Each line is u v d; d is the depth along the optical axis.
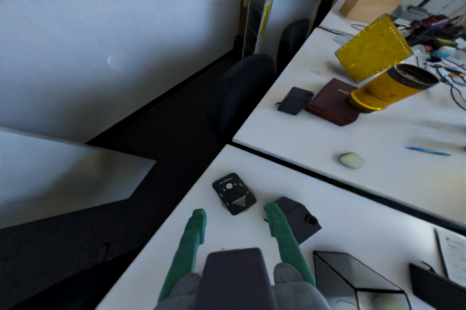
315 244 0.218
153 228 0.735
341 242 0.224
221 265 0.053
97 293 0.171
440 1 1.194
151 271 0.180
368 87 0.272
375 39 0.351
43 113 0.631
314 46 0.551
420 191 0.265
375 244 0.229
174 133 1.053
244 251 0.060
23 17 0.456
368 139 0.320
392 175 0.276
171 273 0.075
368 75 0.402
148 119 1.089
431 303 0.182
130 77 0.867
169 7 0.816
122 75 0.820
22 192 0.340
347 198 0.264
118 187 0.648
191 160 0.958
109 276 0.181
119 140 0.968
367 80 0.462
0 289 0.568
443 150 0.332
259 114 0.318
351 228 0.237
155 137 1.015
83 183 0.479
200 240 0.116
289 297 0.051
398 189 0.261
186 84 1.357
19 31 0.464
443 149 0.334
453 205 0.258
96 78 0.721
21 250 0.632
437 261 0.227
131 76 0.868
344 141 0.307
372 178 0.267
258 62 0.329
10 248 0.631
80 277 0.160
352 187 0.378
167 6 0.803
